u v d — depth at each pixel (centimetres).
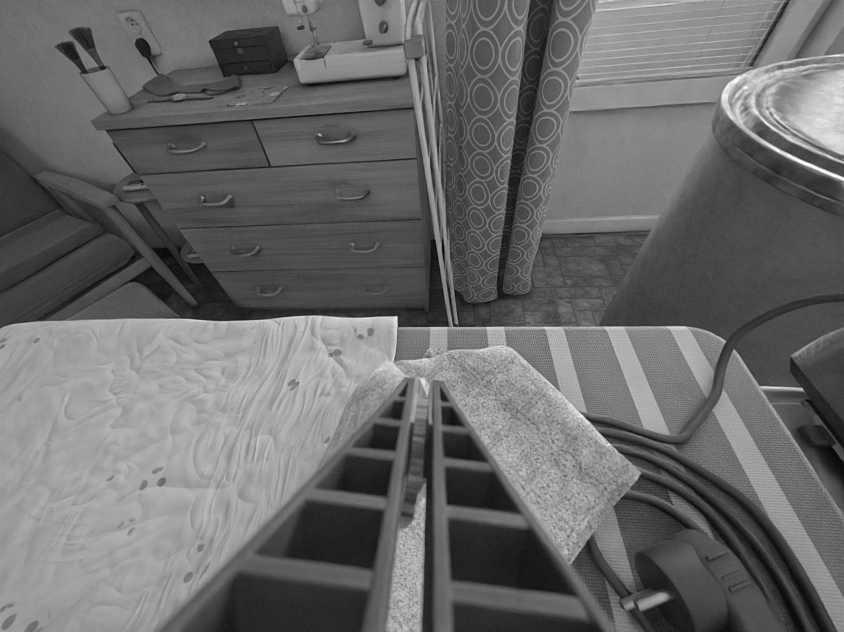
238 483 22.8
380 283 134.7
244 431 25.2
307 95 88.9
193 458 24.2
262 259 128.5
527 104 103.9
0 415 27.9
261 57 102.2
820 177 39.0
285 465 23.3
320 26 108.6
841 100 49.9
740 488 20.3
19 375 30.5
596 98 126.0
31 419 27.4
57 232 130.9
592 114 133.2
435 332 29.7
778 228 44.9
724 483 20.0
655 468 21.4
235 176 102.2
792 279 45.6
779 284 47.0
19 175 139.1
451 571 6.0
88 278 125.6
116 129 93.8
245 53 101.8
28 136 143.2
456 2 80.7
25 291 113.7
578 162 148.2
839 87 52.7
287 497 22.0
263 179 102.4
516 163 119.4
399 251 121.2
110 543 21.2
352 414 18.0
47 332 33.1
